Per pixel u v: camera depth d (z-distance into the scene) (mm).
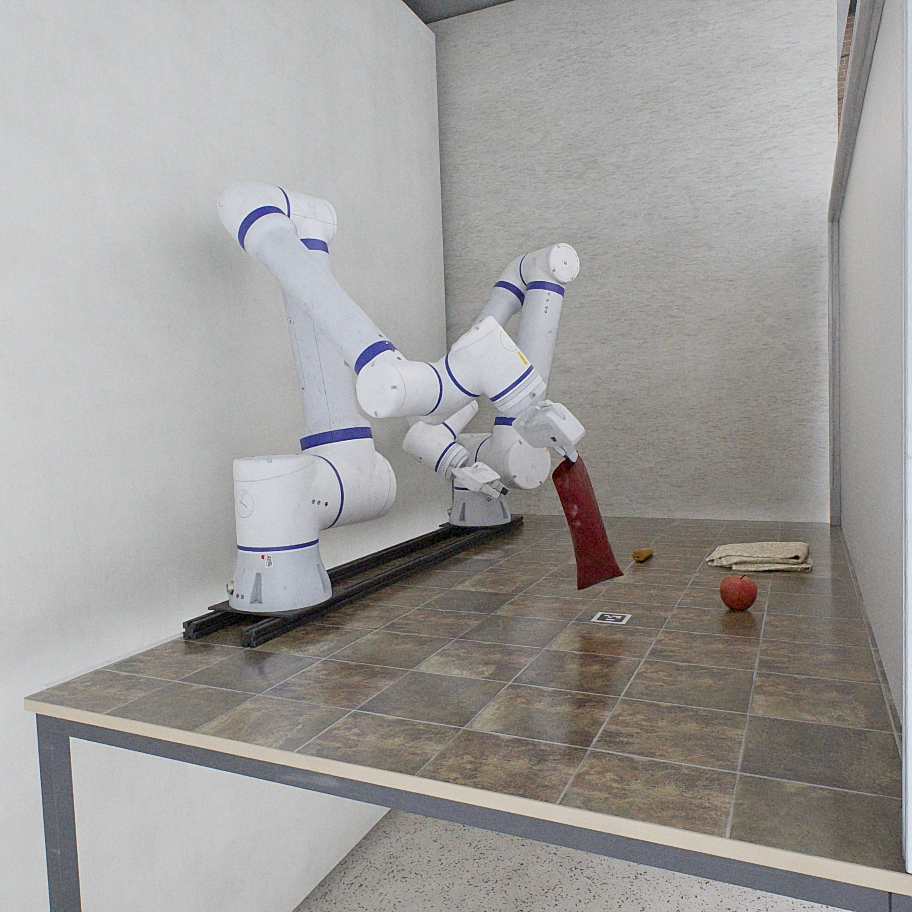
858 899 643
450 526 2328
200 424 1644
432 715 973
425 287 2683
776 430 2440
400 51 2525
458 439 2326
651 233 2556
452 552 2013
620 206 2592
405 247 2544
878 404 1127
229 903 1714
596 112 2602
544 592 1593
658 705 978
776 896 1917
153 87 1530
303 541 1423
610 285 2625
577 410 2704
